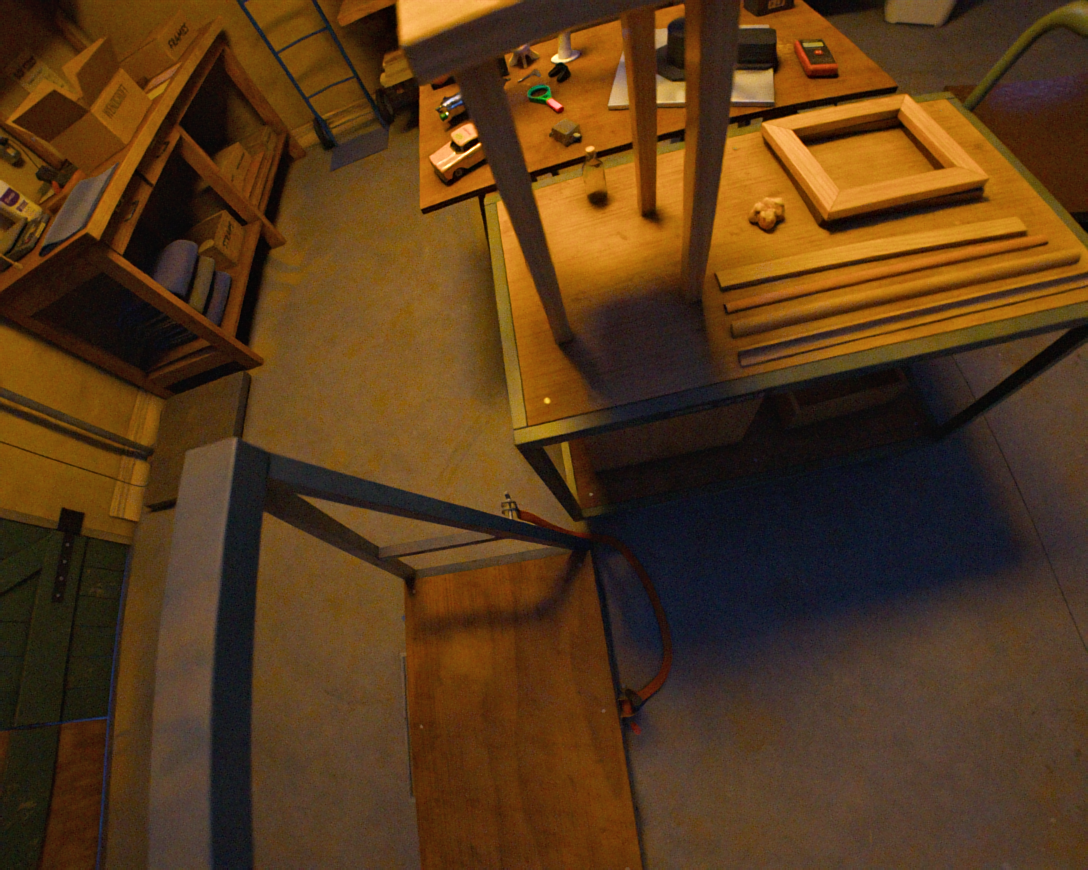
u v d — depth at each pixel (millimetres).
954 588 1027
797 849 914
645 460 1142
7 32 1517
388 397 1739
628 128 910
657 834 1010
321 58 2273
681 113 890
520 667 1154
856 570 1117
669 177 761
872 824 888
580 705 1083
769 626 1128
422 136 1100
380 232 2148
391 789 1208
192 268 1765
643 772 1076
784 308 613
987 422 1143
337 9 2054
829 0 2065
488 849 1002
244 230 2155
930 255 581
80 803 1325
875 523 1144
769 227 659
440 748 1124
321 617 1469
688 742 1076
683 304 657
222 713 340
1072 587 929
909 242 587
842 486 1204
